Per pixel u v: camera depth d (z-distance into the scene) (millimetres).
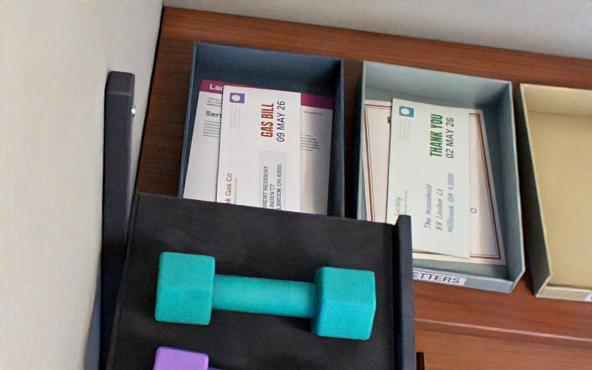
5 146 381
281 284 859
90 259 817
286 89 1460
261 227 939
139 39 1092
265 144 1396
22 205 439
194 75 1461
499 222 1356
